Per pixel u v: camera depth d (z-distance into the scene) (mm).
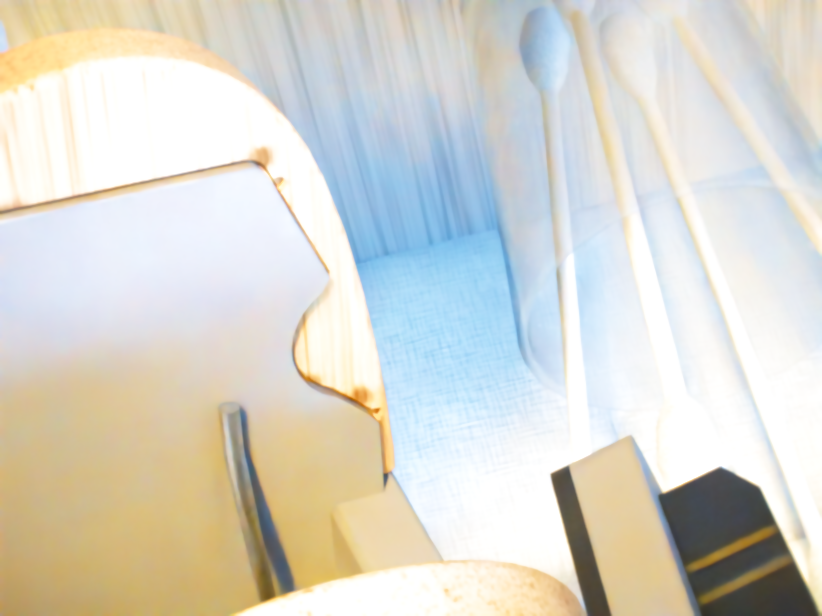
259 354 157
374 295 475
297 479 163
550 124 391
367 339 161
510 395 453
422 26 411
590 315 463
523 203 461
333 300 158
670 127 449
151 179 149
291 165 152
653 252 470
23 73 143
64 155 145
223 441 157
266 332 156
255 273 154
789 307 456
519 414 450
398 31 411
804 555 417
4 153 143
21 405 150
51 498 155
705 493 146
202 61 148
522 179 454
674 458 299
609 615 131
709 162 461
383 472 167
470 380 457
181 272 151
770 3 424
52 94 143
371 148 437
